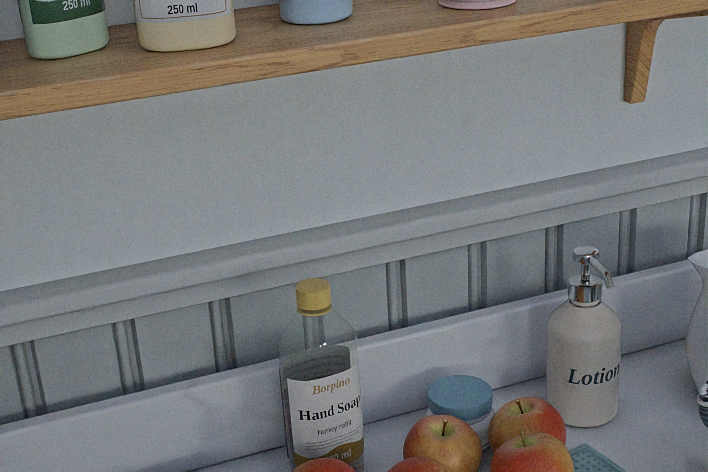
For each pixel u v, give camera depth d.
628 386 1.133
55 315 0.967
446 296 1.126
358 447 0.993
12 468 0.969
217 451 1.041
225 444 1.042
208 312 1.033
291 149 1.019
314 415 0.956
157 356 1.029
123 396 1.001
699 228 1.226
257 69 0.800
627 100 1.129
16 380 0.987
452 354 1.103
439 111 1.062
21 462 0.970
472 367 1.118
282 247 1.018
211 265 0.995
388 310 1.112
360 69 1.016
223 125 0.986
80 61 0.807
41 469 0.980
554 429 0.974
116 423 0.991
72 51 0.818
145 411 0.997
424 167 1.078
